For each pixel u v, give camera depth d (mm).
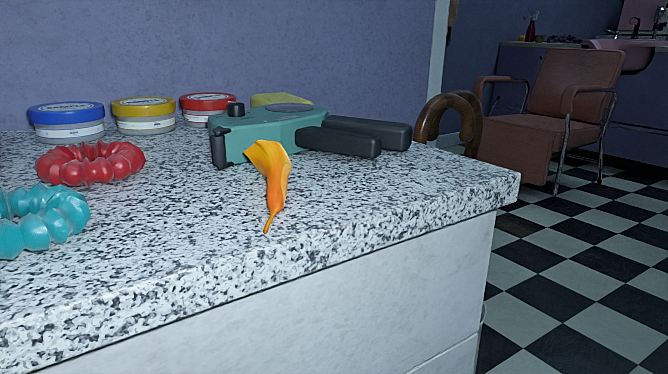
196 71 679
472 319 501
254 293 312
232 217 324
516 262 1969
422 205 360
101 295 232
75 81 594
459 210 392
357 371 407
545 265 1949
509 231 2265
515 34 3950
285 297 330
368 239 335
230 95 630
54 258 266
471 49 3677
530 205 2598
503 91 3916
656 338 1512
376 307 396
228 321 307
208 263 263
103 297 232
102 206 341
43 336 221
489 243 474
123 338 245
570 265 1953
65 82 588
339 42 812
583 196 2749
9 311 218
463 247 448
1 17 534
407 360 449
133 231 301
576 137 2639
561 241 2169
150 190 374
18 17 543
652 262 1994
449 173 428
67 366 252
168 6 632
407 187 390
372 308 393
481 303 502
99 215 325
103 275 249
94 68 602
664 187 2923
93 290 235
